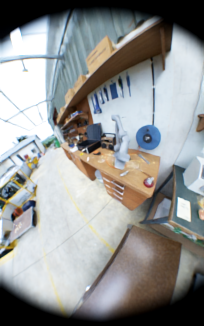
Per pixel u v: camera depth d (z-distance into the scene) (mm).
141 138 566
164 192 767
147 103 384
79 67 392
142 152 747
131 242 333
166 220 234
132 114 566
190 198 204
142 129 503
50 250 405
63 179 1952
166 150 517
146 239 312
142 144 596
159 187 785
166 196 723
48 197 1406
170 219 193
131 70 236
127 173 527
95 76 334
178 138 360
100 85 512
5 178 1168
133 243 320
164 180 695
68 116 1619
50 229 720
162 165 637
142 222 595
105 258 376
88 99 789
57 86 958
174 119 307
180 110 230
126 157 358
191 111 169
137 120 574
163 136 462
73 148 1476
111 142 822
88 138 1302
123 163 446
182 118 251
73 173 2110
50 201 1294
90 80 384
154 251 201
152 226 492
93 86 513
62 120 1989
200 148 217
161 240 249
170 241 204
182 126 283
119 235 623
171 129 374
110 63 192
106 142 910
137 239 340
